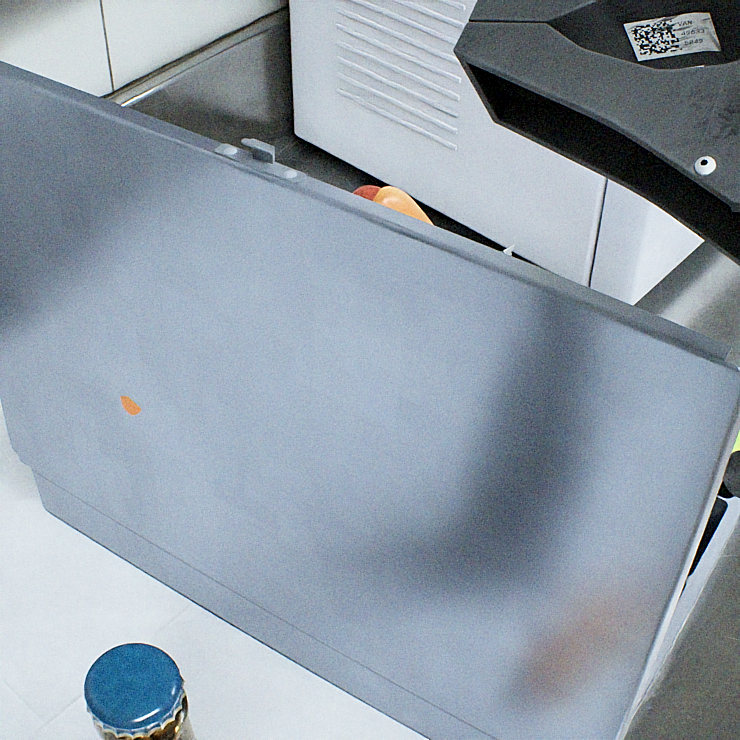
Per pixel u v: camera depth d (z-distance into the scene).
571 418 0.359
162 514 0.543
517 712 0.469
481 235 0.819
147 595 0.597
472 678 0.473
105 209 0.435
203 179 0.394
